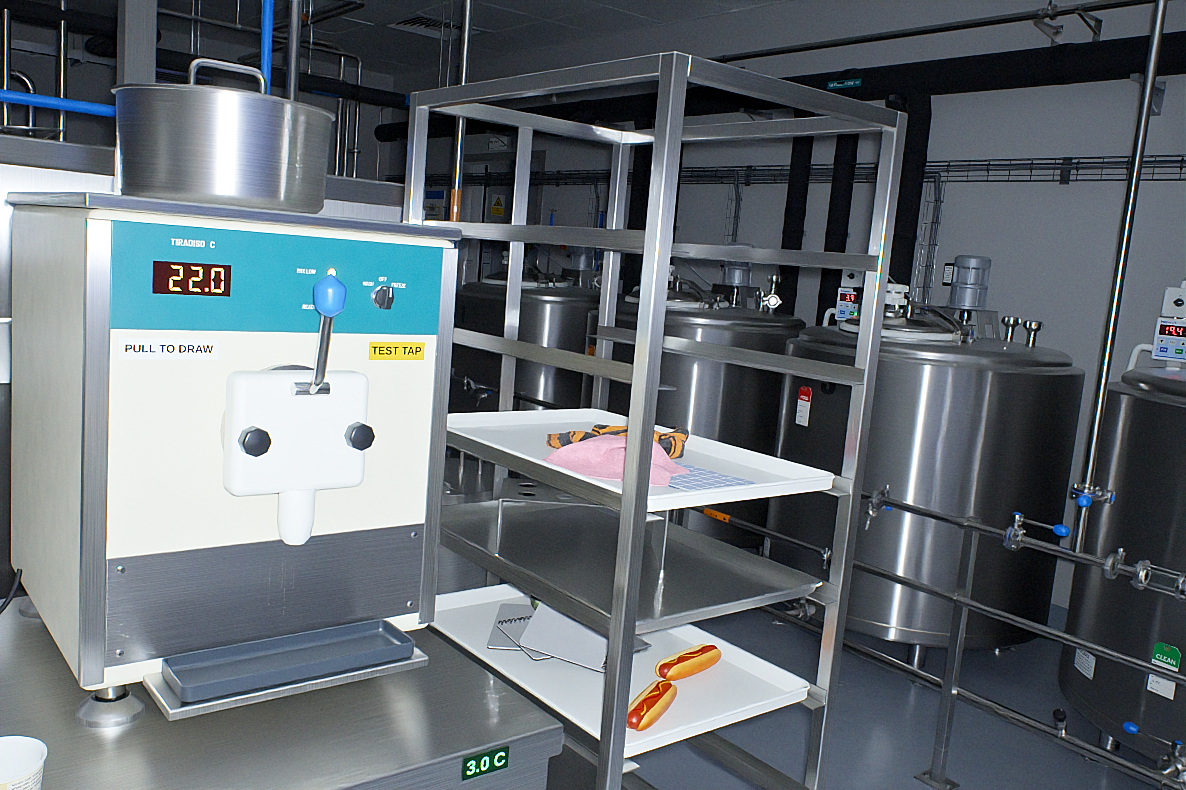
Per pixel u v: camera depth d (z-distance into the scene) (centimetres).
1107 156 396.5
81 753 102.8
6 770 94.8
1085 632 299.2
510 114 175.5
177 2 663.0
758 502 447.6
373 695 121.4
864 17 497.1
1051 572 361.5
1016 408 334.4
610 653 127.1
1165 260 389.8
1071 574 421.1
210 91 114.3
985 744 312.4
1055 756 308.3
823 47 497.5
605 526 184.0
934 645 344.5
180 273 103.7
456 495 204.1
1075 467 418.9
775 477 156.9
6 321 188.2
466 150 794.3
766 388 439.3
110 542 103.9
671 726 143.1
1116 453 290.2
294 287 111.6
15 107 713.4
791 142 535.0
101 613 104.3
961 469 335.8
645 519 124.8
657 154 118.4
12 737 95.0
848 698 338.1
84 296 99.0
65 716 110.0
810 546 313.4
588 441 153.7
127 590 105.6
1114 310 239.4
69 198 102.2
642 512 124.2
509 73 744.5
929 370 334.0
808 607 357.7
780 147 541.0
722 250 171.1
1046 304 427.3
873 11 492.8
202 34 767.0
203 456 108.5
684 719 145.7
